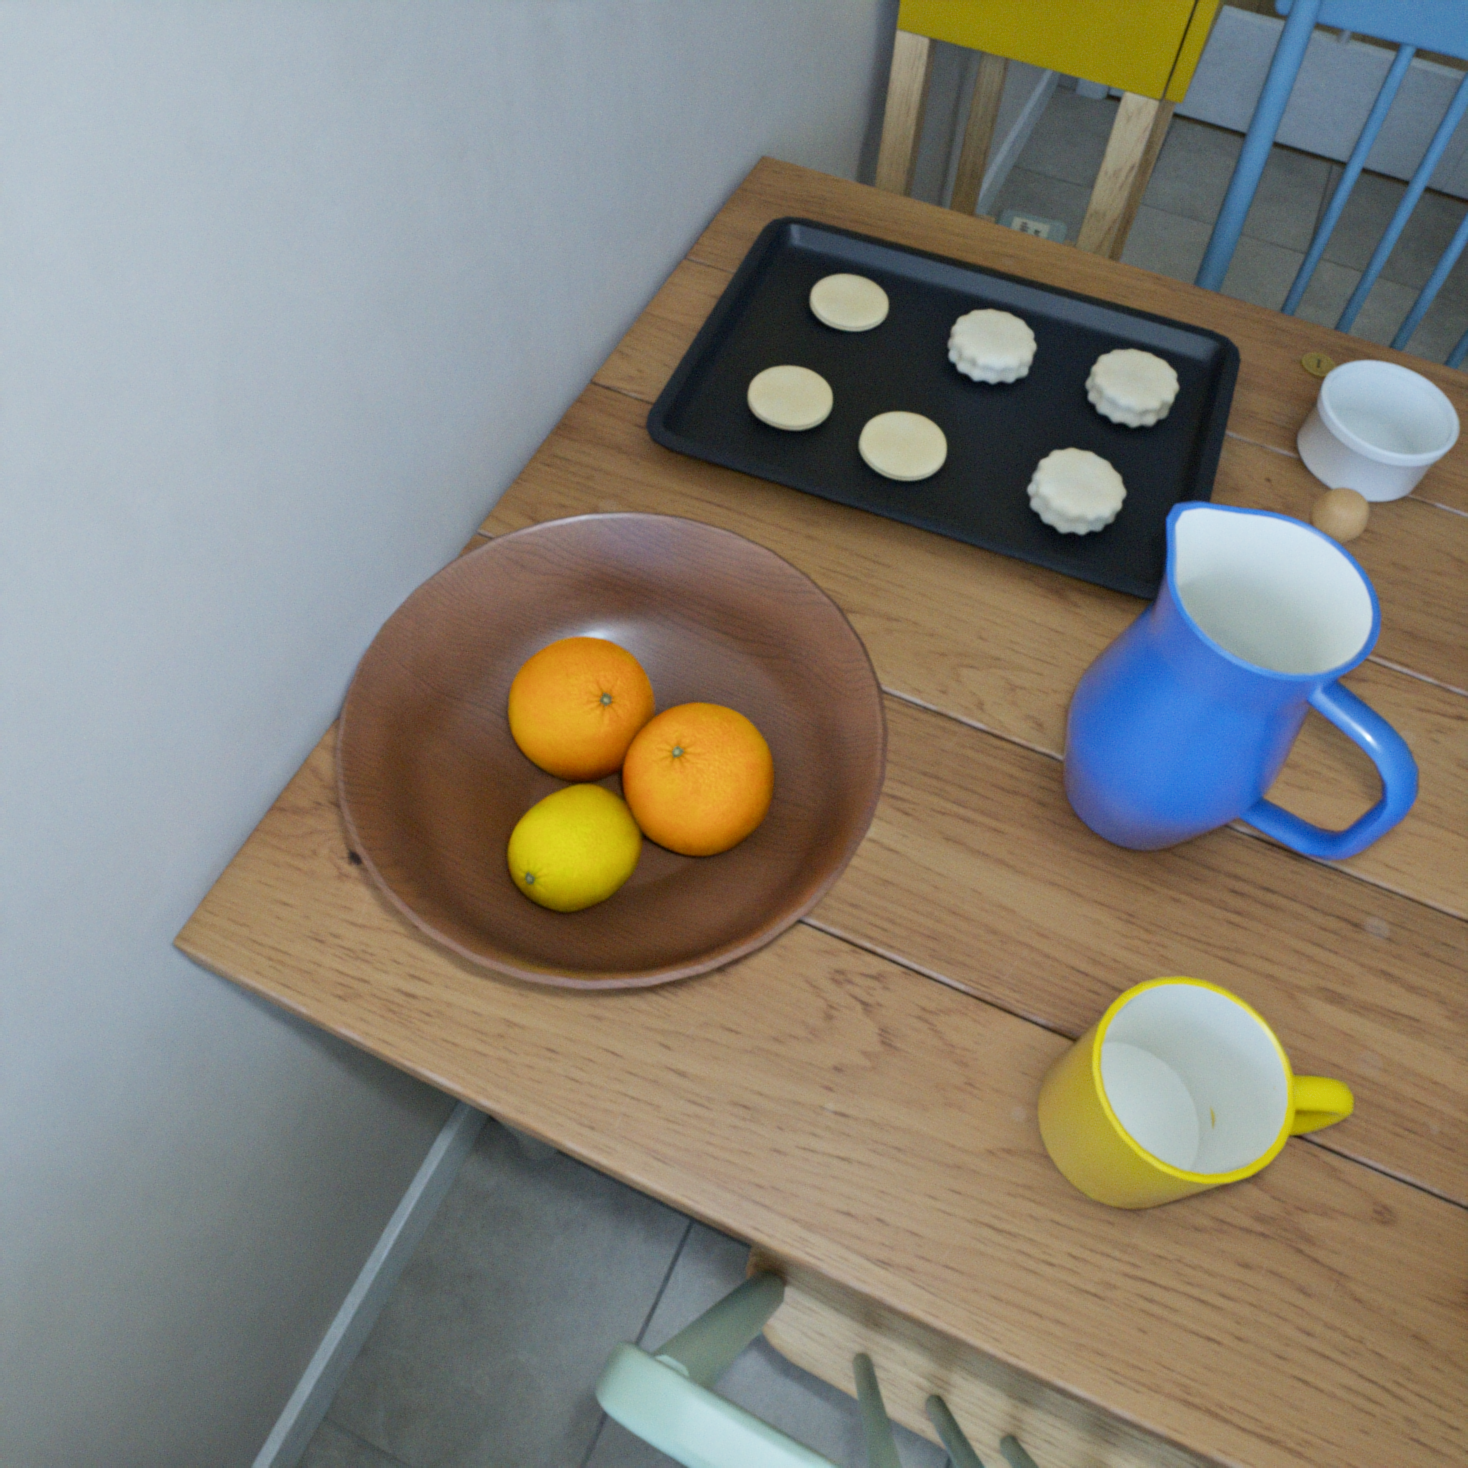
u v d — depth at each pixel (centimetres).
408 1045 53.6
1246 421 76.4
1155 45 99.7
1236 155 221.9
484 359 65.7
